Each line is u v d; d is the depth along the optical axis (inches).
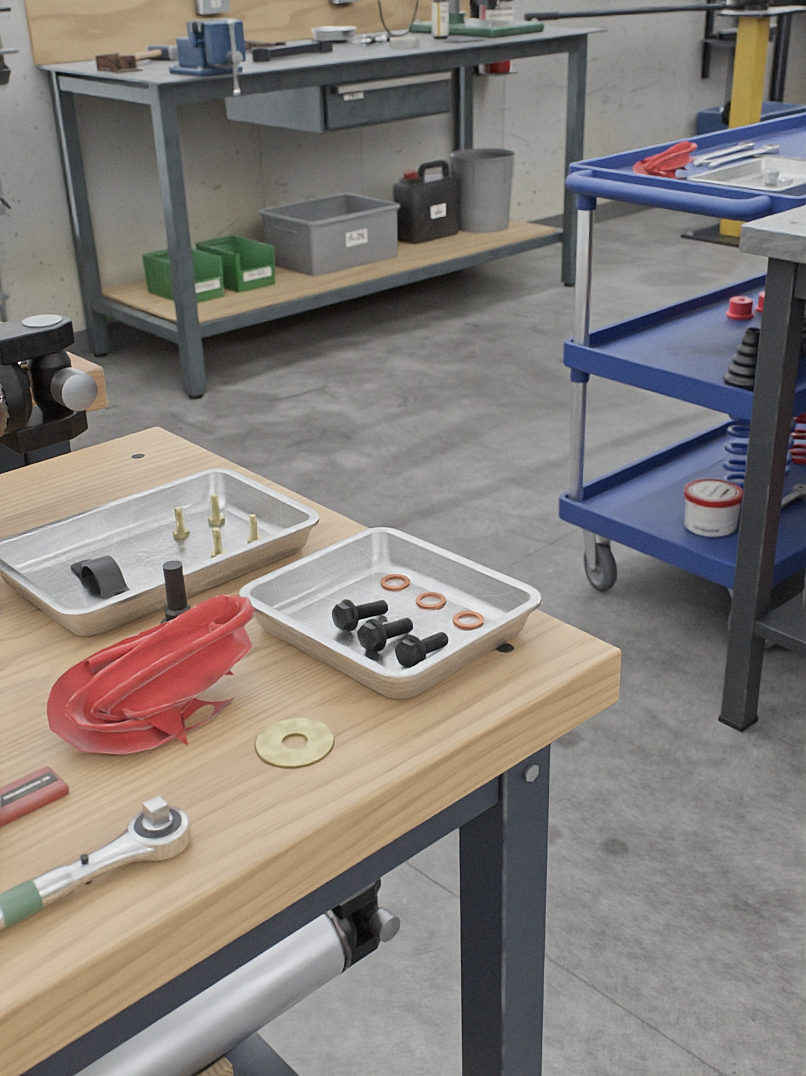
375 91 149.10
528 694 28.79
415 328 167.58
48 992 21.34
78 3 145.44
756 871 71.19
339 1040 61.27
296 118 149.18
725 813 75.79
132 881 23.53
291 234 161.34
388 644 30.65
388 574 33.93
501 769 28.53
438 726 27.74
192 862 23.95
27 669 30.37
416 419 137.00
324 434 133.72
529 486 120.02
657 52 218.12
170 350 161.71
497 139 198.62
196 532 36.62
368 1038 61.33
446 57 154.02
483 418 136.71
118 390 148.22
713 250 201.21
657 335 97.79
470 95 188.22
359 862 28.28
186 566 34.69
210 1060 47.26
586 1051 60.30
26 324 37.12
